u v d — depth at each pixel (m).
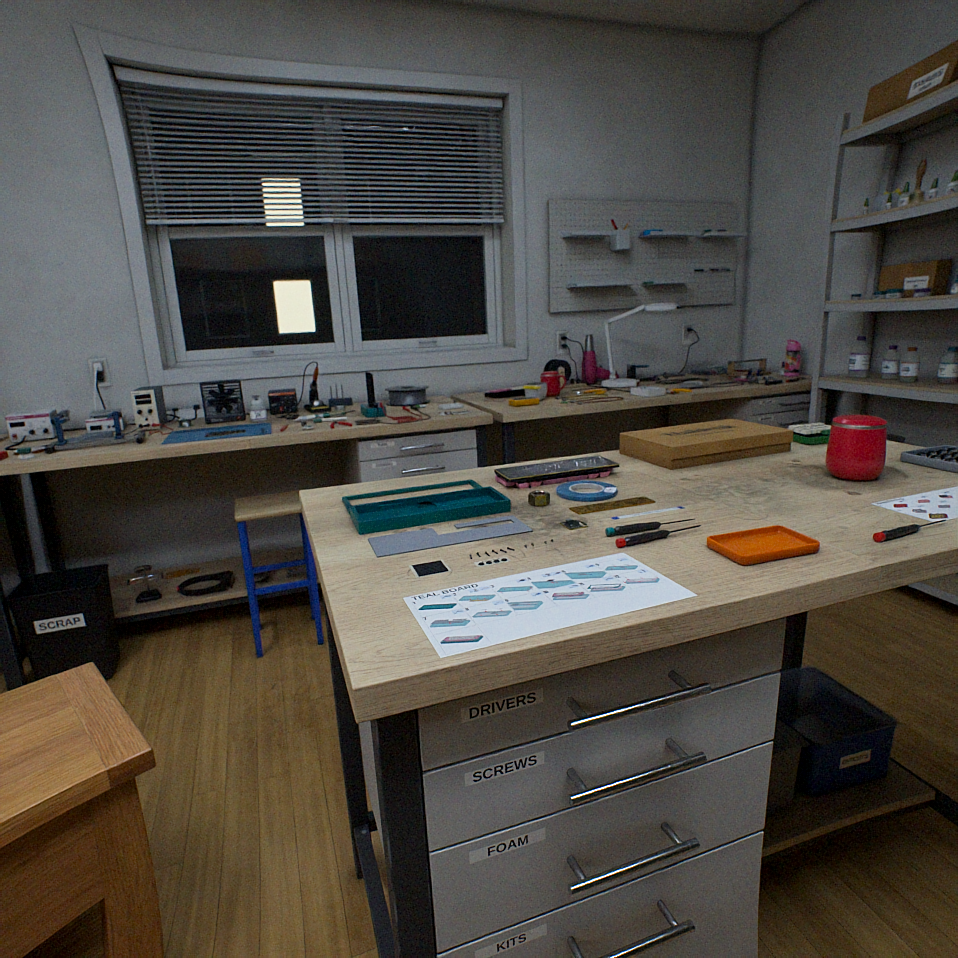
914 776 1.380
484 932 0.696
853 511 0.922
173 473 2.691
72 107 2.295
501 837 0.671
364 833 1.292
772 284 3.264
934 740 1.691
